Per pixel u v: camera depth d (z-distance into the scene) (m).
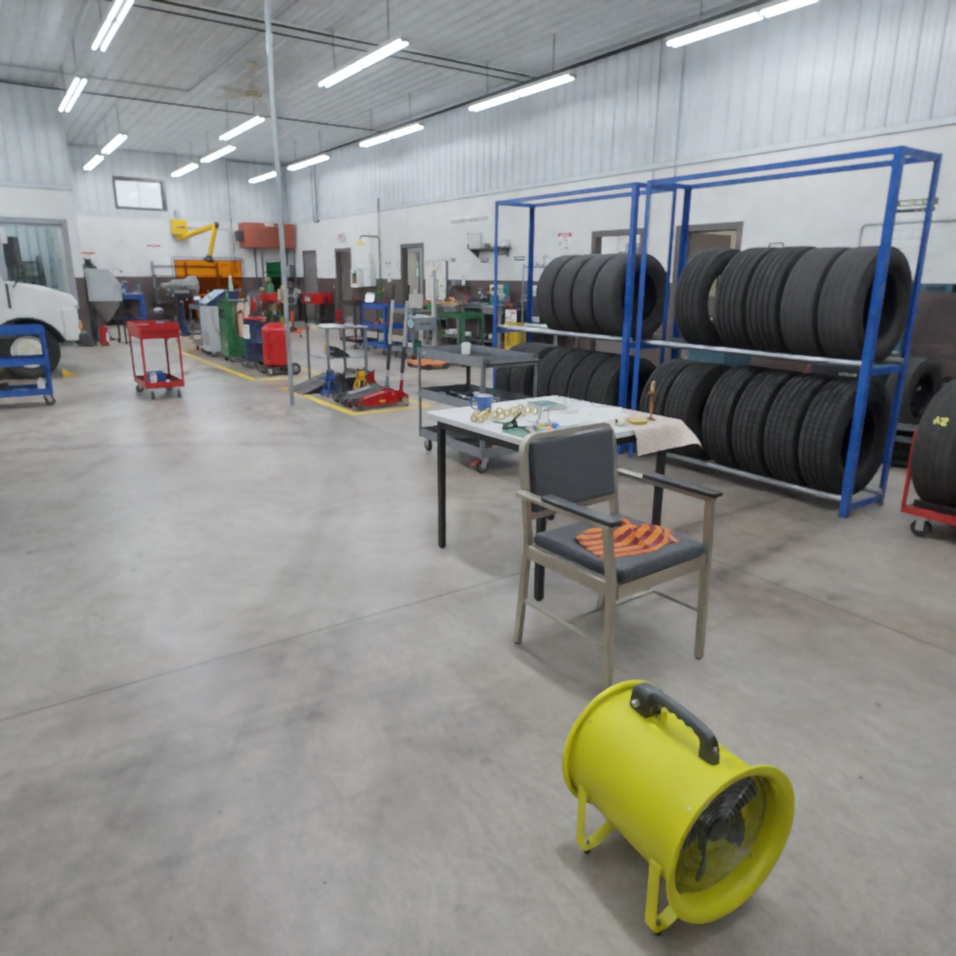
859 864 1.766
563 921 1.605
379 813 1.923
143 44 10.428
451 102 13.790
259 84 12.518
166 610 3.074
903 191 7.562
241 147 18.842
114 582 3.348
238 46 10.475
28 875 1.717
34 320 9.877
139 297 19.621
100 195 19.127
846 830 1.875
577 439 2.721
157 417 7.198
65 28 9.758
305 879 1.711
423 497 4.663
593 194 11.267
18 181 12.792
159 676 2.570
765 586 3.354
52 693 2.461
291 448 5.953
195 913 1.618
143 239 19.948
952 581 3.424
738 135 9.030
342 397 7.956
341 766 2.106
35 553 3.688
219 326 11.806
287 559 3.633
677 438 3.392
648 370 5.889
